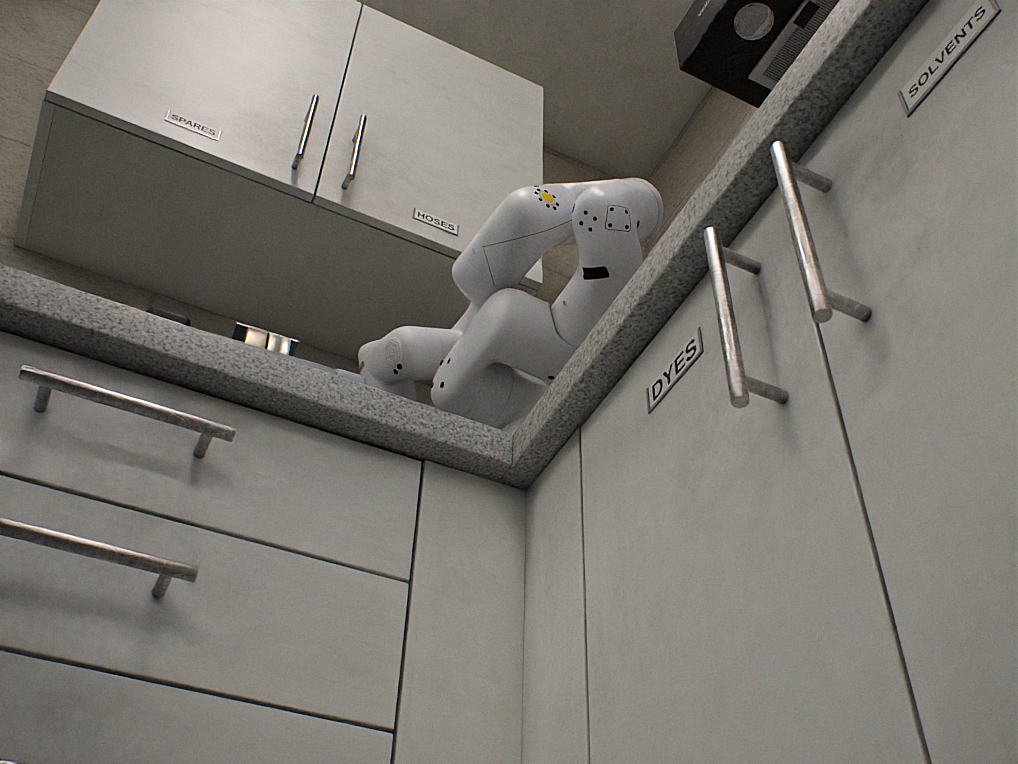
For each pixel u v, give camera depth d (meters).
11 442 0.831
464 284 1.401
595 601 0.845
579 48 2.515
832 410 0.641
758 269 0.777
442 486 1.014
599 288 1.315
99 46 1.631
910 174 0.647
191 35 1.758
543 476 1.035
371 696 0.843
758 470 0.693
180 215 1.681
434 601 0.928
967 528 0.511
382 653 0.872
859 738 0.531
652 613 0.757
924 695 0.501
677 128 2.679
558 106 2.627
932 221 0.612
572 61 2.540
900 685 0.517
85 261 1.745
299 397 0.961
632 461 0.867
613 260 1.286
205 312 1.825
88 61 1.597
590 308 1.334
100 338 0.904
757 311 0.761
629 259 1.287
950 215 0.599
